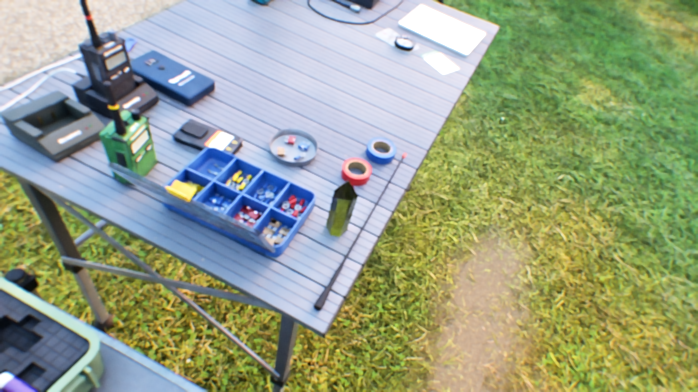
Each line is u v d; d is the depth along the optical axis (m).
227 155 0.771
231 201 0.738
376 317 1.439
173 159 0.781
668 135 2.441
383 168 0.861
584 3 3.389
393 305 1.480
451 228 1.748
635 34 3.138
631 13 3.358
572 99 2.511
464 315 1.504
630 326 1.605
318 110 0.941
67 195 0.698
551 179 2.050
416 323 1.435
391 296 1.501
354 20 1.217
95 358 0.605
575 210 1.919
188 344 1.289
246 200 0.723
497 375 1.392
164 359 1.254
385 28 1.221
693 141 2.440
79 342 0.600
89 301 1.181
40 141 0.713
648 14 3.441
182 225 0.697
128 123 0.675
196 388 0.664
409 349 1.392
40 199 0.882
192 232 0.691
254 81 0.965
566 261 1.744
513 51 2.760
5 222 1.444
